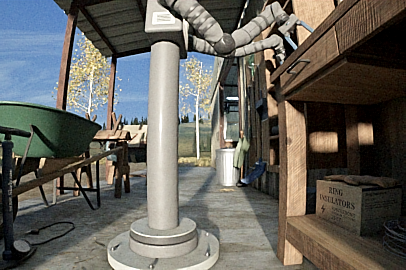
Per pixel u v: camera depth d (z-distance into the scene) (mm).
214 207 1890
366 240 500
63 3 2385
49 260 770
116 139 2391
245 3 3046
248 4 3089
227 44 819
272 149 1575
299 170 817
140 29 3413
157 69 942
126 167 2402
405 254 368
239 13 3323
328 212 692
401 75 492
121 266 730
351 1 386
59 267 723
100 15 2854
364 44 437
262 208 1799
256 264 821
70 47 2314
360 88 630
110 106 3833
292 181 813
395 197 550
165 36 916
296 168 817
